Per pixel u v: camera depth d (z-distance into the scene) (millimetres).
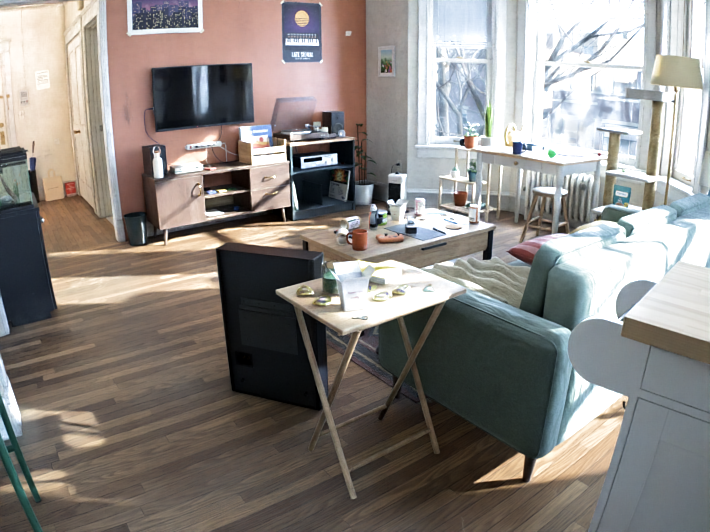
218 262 2101
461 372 1801
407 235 2998
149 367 2482
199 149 4751
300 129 5096
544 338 1503
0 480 1622
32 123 6138
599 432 1953
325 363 2172
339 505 1651
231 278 2117
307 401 2189
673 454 899
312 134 4948
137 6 4014
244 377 2269
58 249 4344
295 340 2091
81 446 1874
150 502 1623
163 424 2051
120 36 4013
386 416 2127
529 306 1681
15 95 5887
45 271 2897
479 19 4832
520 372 1581
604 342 1008
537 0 4532
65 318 2994
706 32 2865
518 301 2038
